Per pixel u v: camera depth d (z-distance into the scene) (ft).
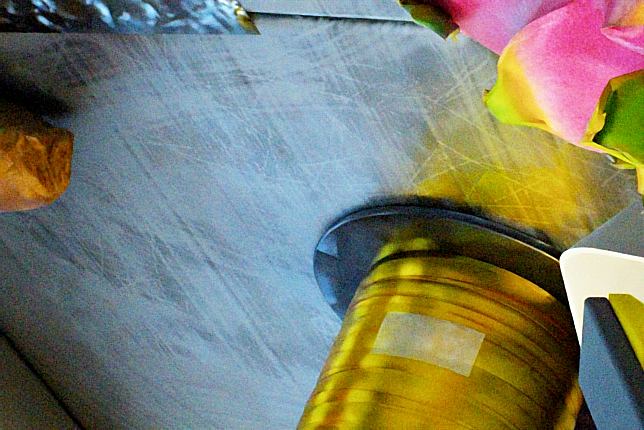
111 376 1.924
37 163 1.444
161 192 1.561
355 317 1.476
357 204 1.472
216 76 1.385
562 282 1.449
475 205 1.416
